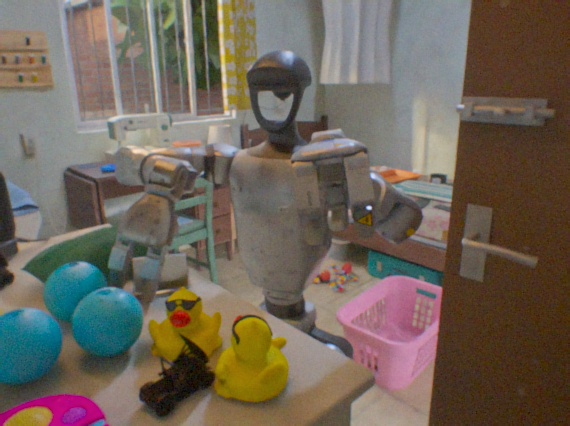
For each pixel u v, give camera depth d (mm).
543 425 780
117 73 2809
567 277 701
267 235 893
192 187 788
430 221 2475
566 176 671
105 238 802
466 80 744
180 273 779
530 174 706
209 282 799
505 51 692
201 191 2833
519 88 690
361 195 460
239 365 517
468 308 832
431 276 2562
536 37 658
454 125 3278
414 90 3452
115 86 2818
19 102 2419
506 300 778
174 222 720
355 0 2855
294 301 969
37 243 993
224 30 3138
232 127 3454
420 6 3273
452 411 907
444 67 3240
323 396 514
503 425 834
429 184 2999
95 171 2495
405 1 3349
